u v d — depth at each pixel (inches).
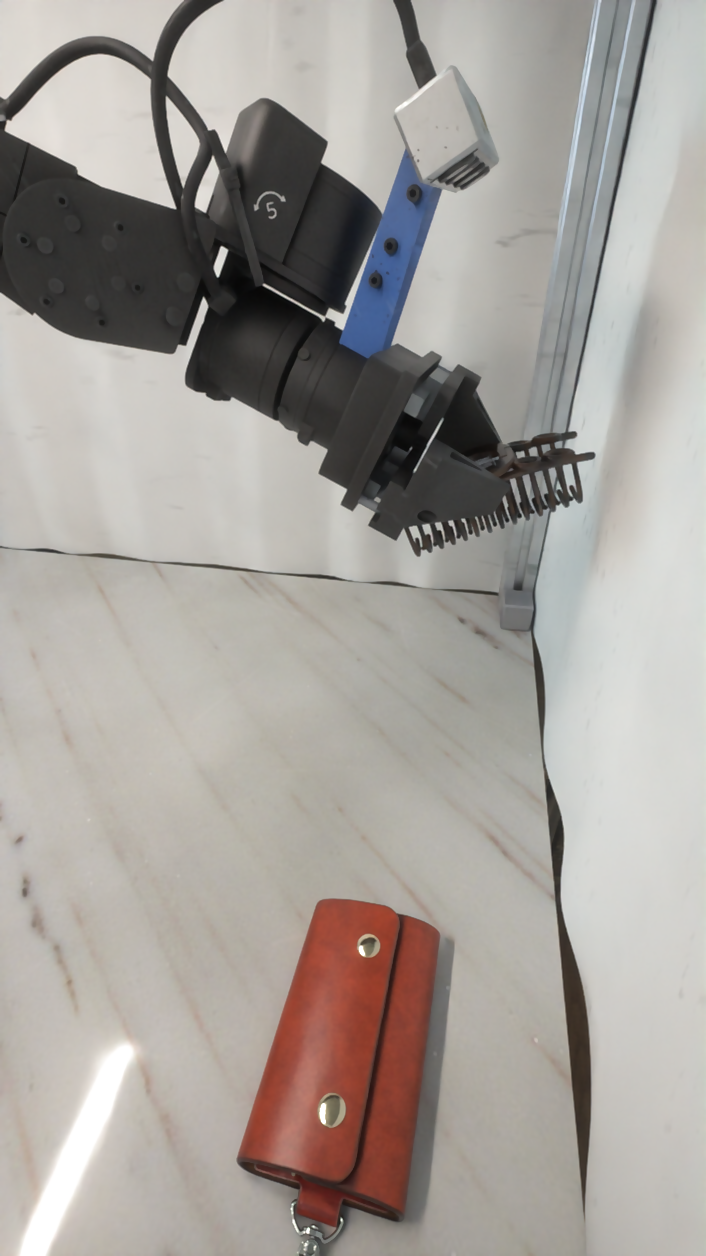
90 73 16.71
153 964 12.11
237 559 25.38
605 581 12.44
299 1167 8.74
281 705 18.45
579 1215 9.09
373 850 14.27
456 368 12.92
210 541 25.20
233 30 15.66
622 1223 7.57
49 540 26.70
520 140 15.86
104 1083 10.46
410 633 21.61
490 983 11.82
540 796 15.59
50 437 23.52
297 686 19.19
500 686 19.20
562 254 16.00
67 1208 9.15
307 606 23.07
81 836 14.58
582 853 11.92
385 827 14.80
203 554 25.60
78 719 17.94
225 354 11.48
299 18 15.37
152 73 8.52
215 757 16.69
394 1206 8.64
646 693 9.26
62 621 22.21
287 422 12.22
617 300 14.41
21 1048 10.89
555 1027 11.18
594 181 15.22
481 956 12.24
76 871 13.81
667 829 8.42
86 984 11.79
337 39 15.47
